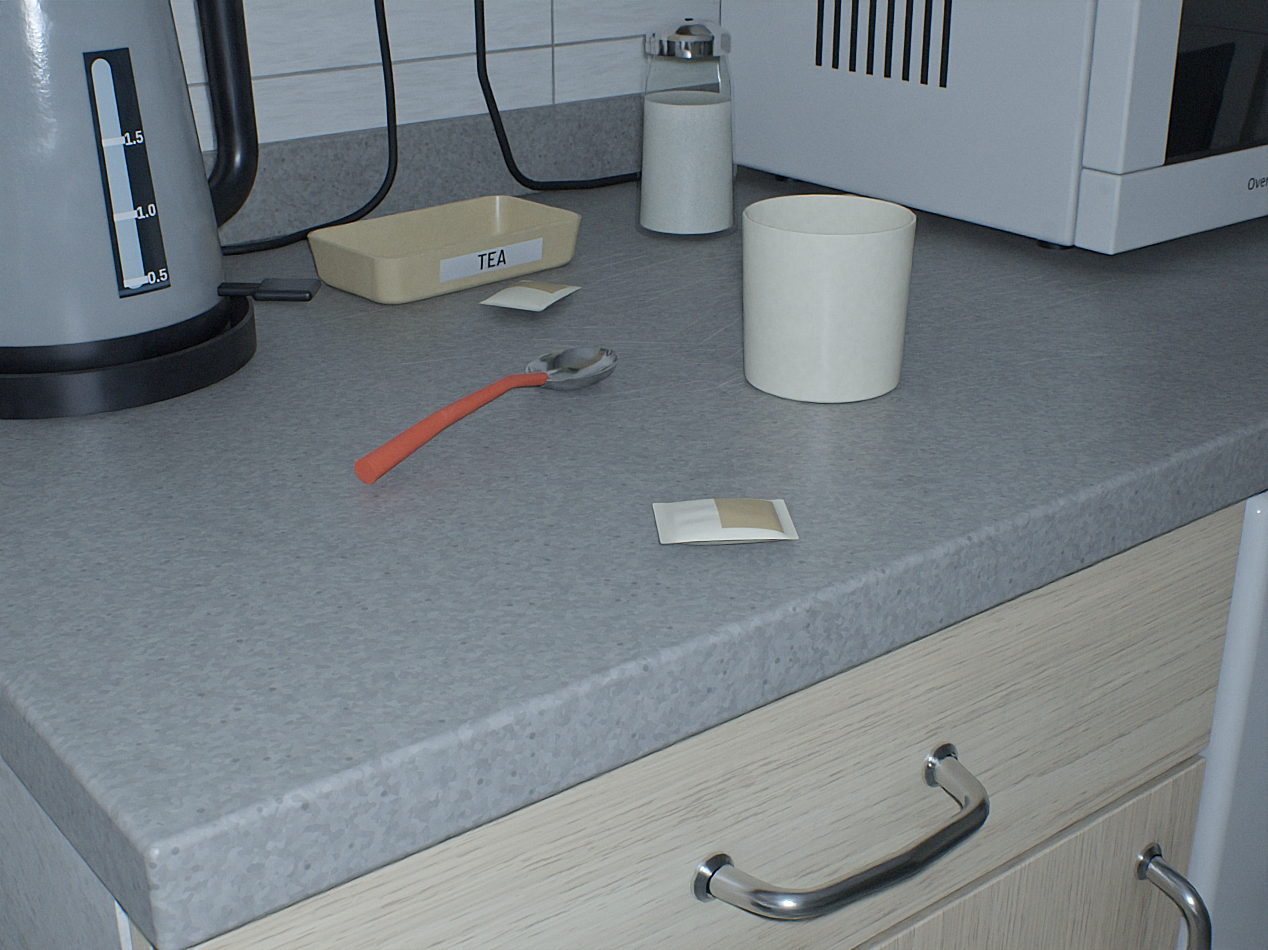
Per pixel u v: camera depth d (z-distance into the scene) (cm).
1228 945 94.9
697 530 62.5
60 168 73.6
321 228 107.4
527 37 116.1
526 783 53.1
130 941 50.2
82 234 74.7
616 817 59.2
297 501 67.2
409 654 55.3
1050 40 97.3
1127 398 78.8
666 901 62.4
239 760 49.2
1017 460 71.4
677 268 100.1
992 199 103.6
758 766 63.4
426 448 72.7
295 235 105.6
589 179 121.2
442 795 51.0
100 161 74.4
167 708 52.0
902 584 62.3
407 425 75.3
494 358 84.2
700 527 62.6
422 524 65.1
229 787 47.9
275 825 47.4
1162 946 89.9
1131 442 73.4
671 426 75.2
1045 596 72.3
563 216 101.2
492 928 57.0
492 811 52.5
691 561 62.0
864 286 75.7
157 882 45.5
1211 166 101.3
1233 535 81.1
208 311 80.7
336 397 78.8
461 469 70.4
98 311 75.8
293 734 50.6
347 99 108.9
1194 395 79.2
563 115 118.1
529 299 90.9
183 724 51.1
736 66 119.2
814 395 77.8
